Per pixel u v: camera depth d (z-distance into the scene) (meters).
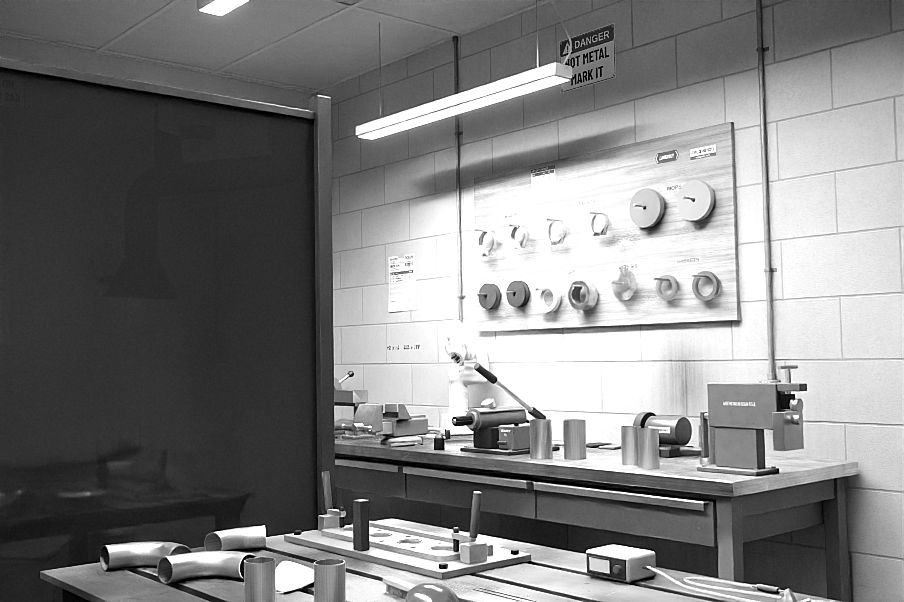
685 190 3.603
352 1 4.196
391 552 1.742
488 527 4.444
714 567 3.547
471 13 4.369
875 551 3.105
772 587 1.450
